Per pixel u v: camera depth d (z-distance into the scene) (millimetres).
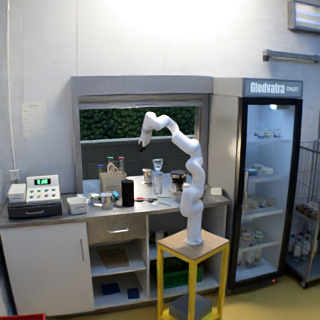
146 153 4511
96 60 2718
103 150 4332
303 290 2927
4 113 2579
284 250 2934
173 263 3165
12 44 2476
